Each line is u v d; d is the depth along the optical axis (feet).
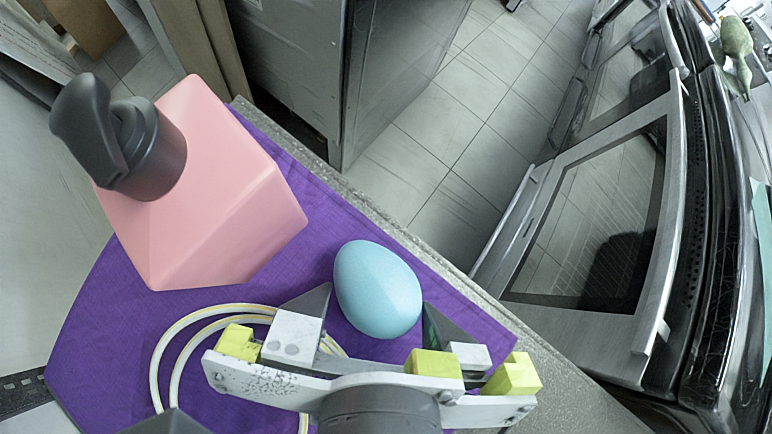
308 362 0.342
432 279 0.773
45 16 2.244
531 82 4.375
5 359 0.361
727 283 0.577
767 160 1.137
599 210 2.941
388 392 0.303
